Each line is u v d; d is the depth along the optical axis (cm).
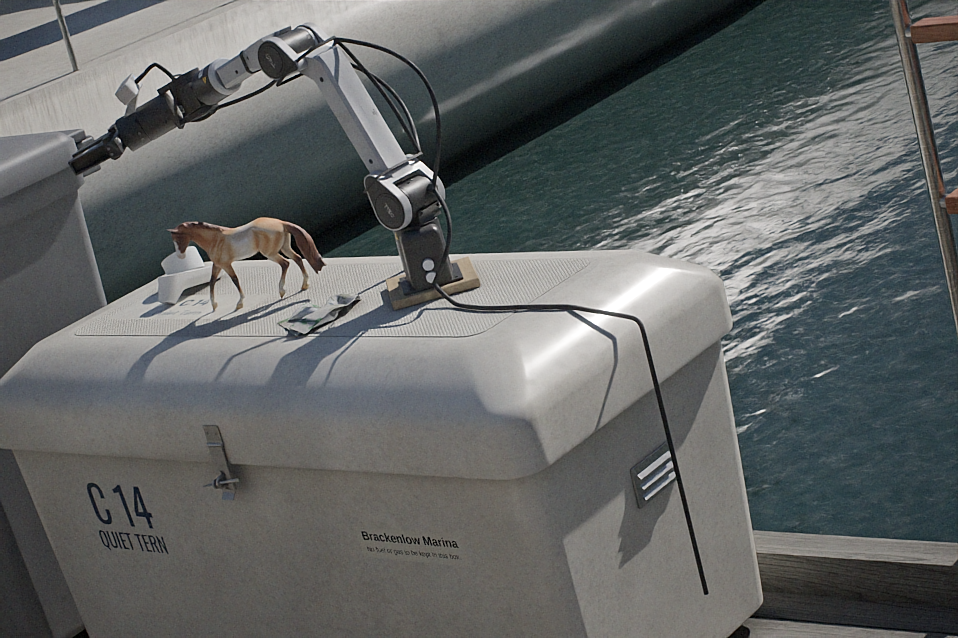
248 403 312.8
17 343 378.7
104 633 362.4
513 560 293.5
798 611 333.6
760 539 345.2
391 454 296.6
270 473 316.8
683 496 304.5
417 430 291.6
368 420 297.5
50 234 383.5
